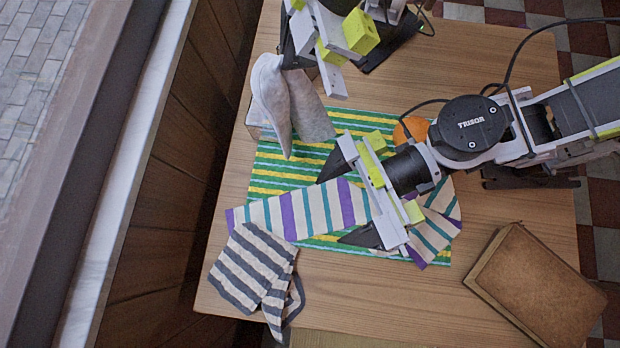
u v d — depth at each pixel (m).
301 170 0.564
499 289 0.467
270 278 0.480
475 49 0.646
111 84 0.366
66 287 0.335
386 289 0.510
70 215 0.329
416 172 0.342
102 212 0.366
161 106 0.420
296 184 0.556
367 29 0.221
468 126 0.261
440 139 0.268
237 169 0.568
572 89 0.285
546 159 0.317
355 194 0.535
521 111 0.318
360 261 0.523
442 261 0.519
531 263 0.478
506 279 0.472
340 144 0.401
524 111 0.317
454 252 0.528
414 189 0.357
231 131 0.734
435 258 0.521
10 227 0.301
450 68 0.632
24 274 0.289
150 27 0.425
